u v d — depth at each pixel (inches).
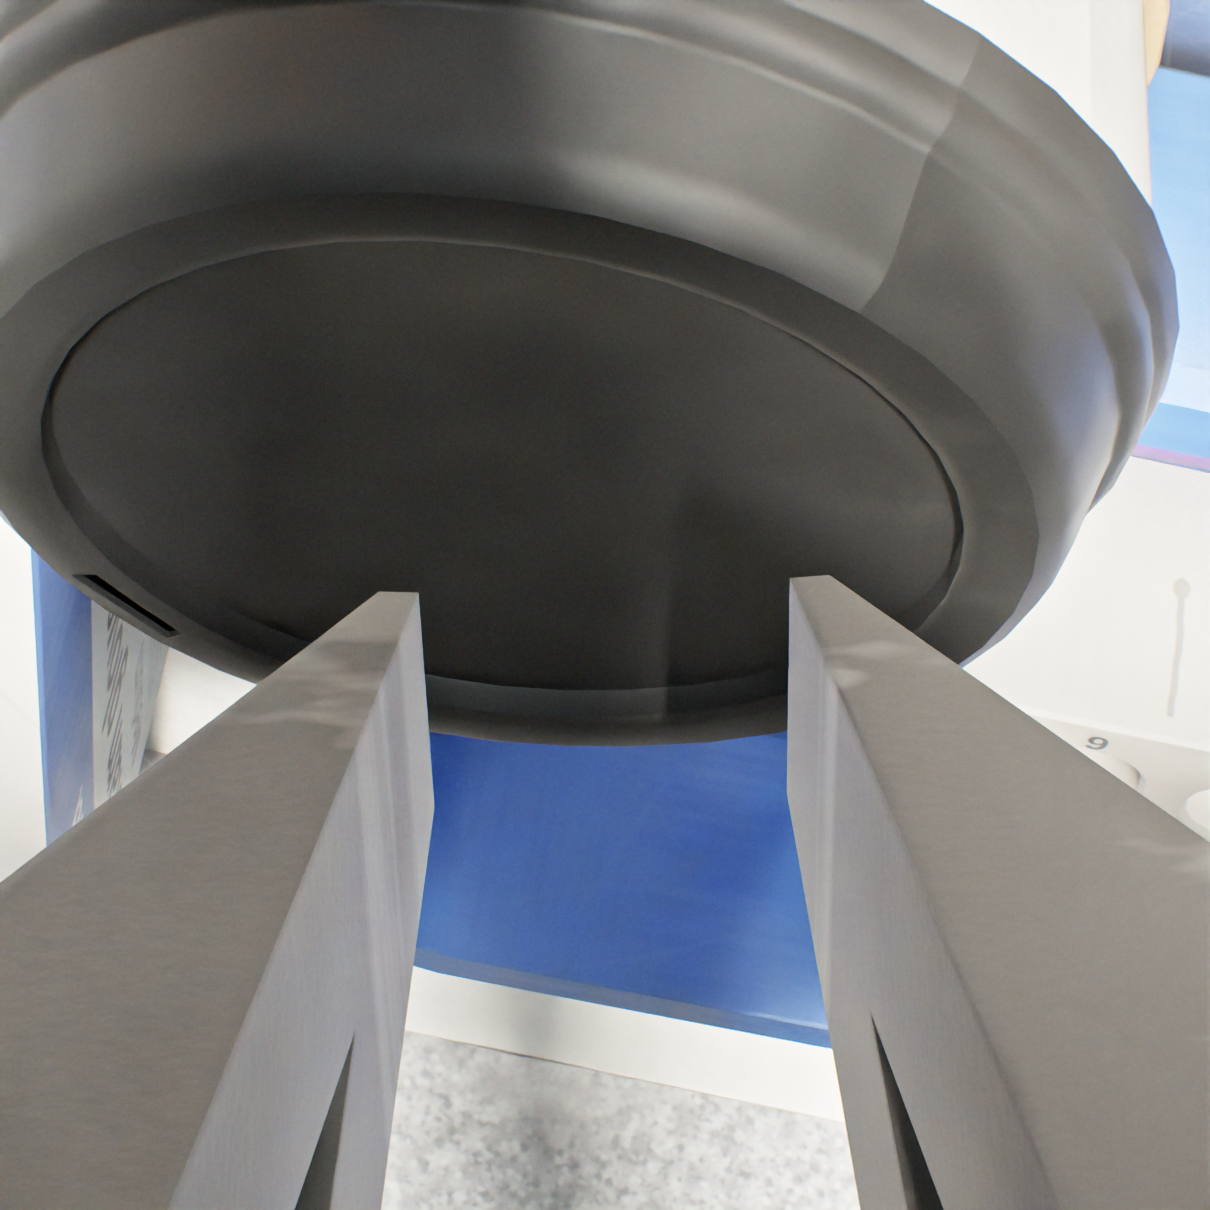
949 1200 3.69
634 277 5.67
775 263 5.45
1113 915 3.61
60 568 6.76
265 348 6.04
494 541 6.61
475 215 5.42
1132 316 6.03
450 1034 23.39
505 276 5.72
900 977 3.91
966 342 5.66
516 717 7.16
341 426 6.26
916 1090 3.86
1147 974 3.48
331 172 5.41
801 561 6.53
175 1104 3.30
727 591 6.69
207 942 3.63
